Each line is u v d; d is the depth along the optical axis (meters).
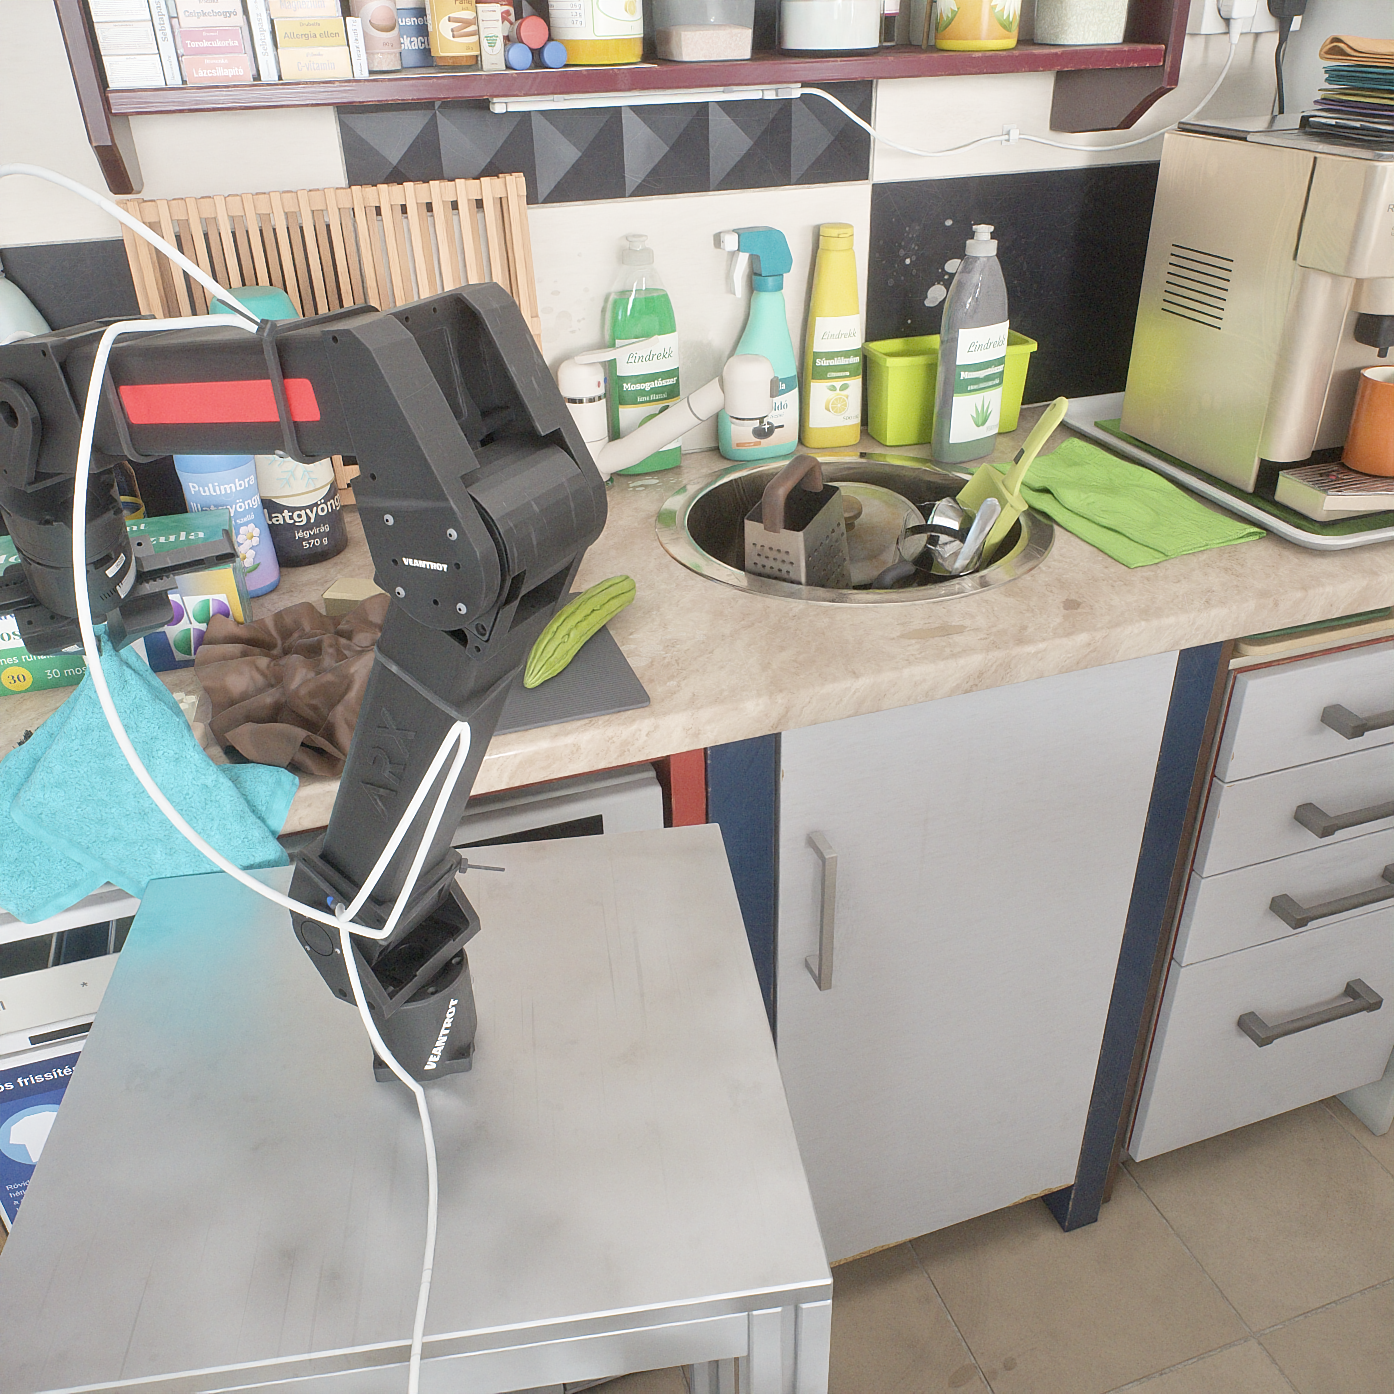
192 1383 0.550
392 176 1.277
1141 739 1.209
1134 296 1.644
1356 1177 1.676
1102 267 1.606
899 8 1.366
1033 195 1.526
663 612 1.150
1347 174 1.132
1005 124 1.470
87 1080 0.694
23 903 0.837
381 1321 0.566
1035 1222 1.625
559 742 0.963
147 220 1.193
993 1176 1.487
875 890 1.185
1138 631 1.113
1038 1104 1.447
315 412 0.486
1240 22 1.438
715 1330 0.589
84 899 0.926
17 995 0.939
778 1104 0.670
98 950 1.024
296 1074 0.695
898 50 1.274
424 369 0.451
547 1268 0.587
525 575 0.480
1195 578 1.192
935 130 1.445
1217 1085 1.559
